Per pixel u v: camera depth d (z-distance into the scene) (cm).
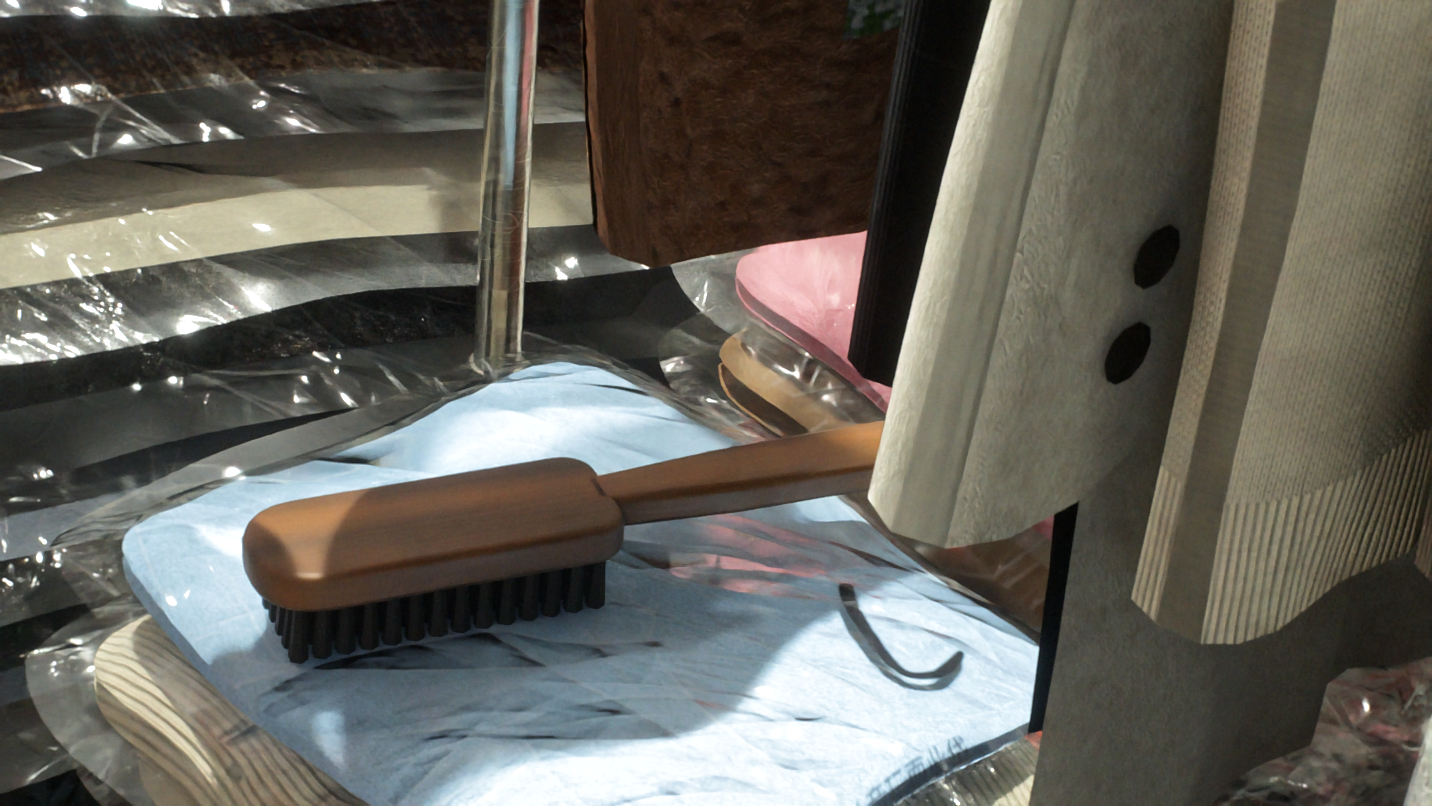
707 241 67.1
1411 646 75.1
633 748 91.5
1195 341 54.0
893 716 93.1
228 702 97.5
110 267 119.2
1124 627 64.8
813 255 116.1
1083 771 66.5
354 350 135.3
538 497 95.8
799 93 66.2
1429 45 50.7
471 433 106.3
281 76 119.9
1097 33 52.1
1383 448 57.0
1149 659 65.6
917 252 59.2
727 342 117.7
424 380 127.8
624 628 96.7
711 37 64.4
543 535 94.0
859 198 68.5
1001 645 98.1
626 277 134.4
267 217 122.7
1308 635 70.2
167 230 120.3
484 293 118.5
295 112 118.5
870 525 102.9
